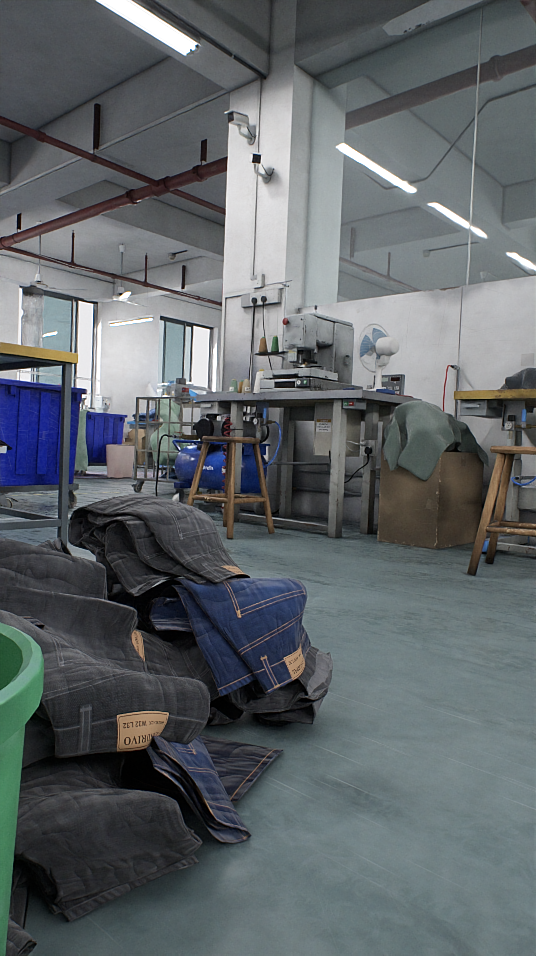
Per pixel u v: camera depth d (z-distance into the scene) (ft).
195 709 2.578
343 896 2.255
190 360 46.413
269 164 14.907
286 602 3.473
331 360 12.704
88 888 2.118
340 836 2.604
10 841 1.168
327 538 11.191
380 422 13.596
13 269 35.823
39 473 13.272
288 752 3.300
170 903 2.186
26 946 1.604
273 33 14.809
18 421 12.729
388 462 10.754
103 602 3.028
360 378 13.913
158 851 2.239
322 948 2.017
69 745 2.320
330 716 3.765
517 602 6.898
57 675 2.357
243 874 2.349
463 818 2.769
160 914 2.133
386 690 4.210
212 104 16.301
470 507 11.302
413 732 3.597
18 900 2.160
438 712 3.888
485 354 12.115
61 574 3.323
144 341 42.607
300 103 14.663
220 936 2.049
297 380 11.822
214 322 47.075
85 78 18.403
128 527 3.606
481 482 11.575
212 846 2.505
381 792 2.952
